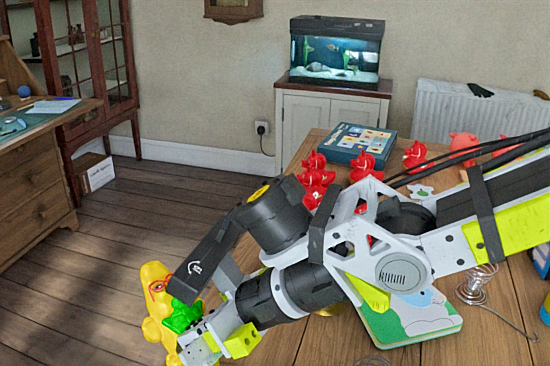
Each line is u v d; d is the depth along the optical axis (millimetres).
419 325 588
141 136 2925
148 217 2275
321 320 633
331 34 1901
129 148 2985
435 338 590
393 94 2250
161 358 1425
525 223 262
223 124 2674
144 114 2830
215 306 661
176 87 2655
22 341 1445
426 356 561
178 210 2344
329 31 1898
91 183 2507
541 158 294
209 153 2787
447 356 558
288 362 561
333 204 353
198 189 2567
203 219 2262
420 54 2103
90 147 2847
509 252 276
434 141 2173
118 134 2984
